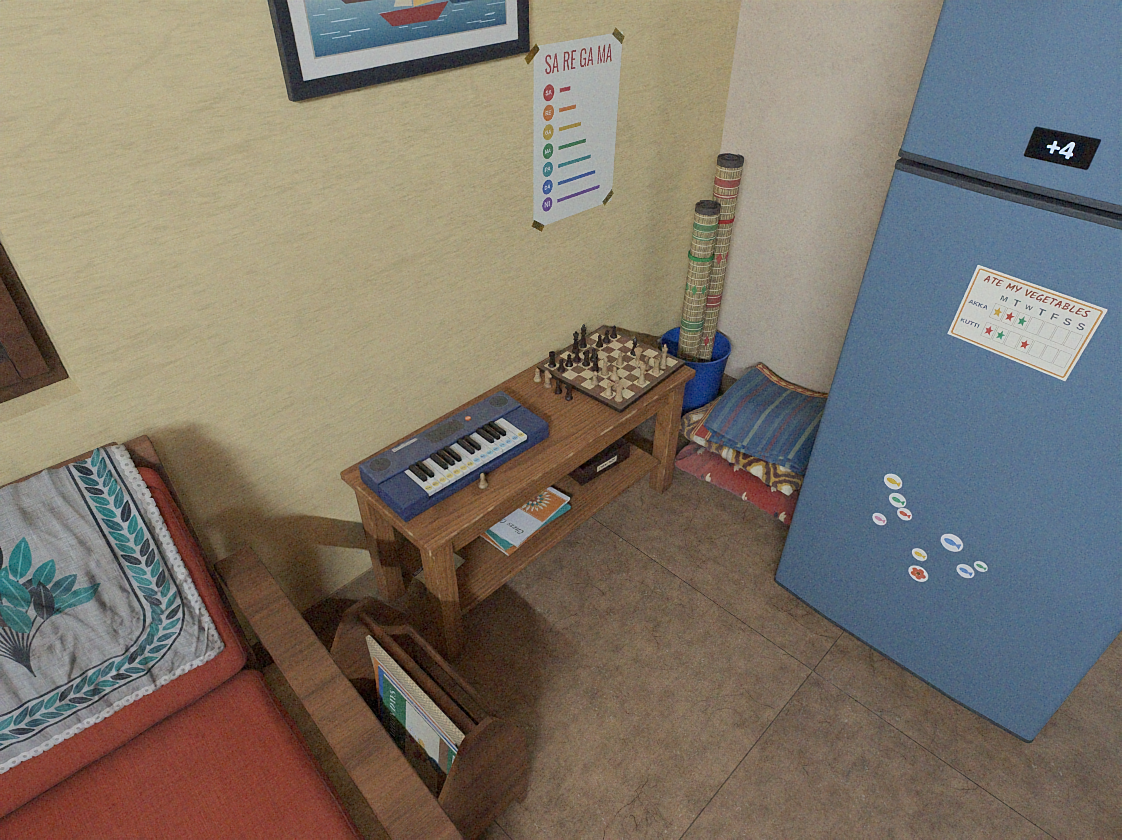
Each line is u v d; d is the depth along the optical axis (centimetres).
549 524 201.6
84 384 121.4
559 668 181.8
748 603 197.9
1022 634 149.5
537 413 189.2
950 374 135.5
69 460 115.4
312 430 160.6
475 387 194.1
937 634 164.6
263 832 113.2
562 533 199.0
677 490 232.6
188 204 120.7
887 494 157.3
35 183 104.3
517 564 190.2
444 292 170.9
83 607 112.0
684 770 161.9
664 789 158.6
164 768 121.0
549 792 157.9
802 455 207.3
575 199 189.6
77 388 122.3
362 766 104.8
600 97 179.6
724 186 211.7
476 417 179.3
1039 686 152.8
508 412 181.7
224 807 116.2
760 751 165.4
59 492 111.6
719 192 213.5
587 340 214.8
